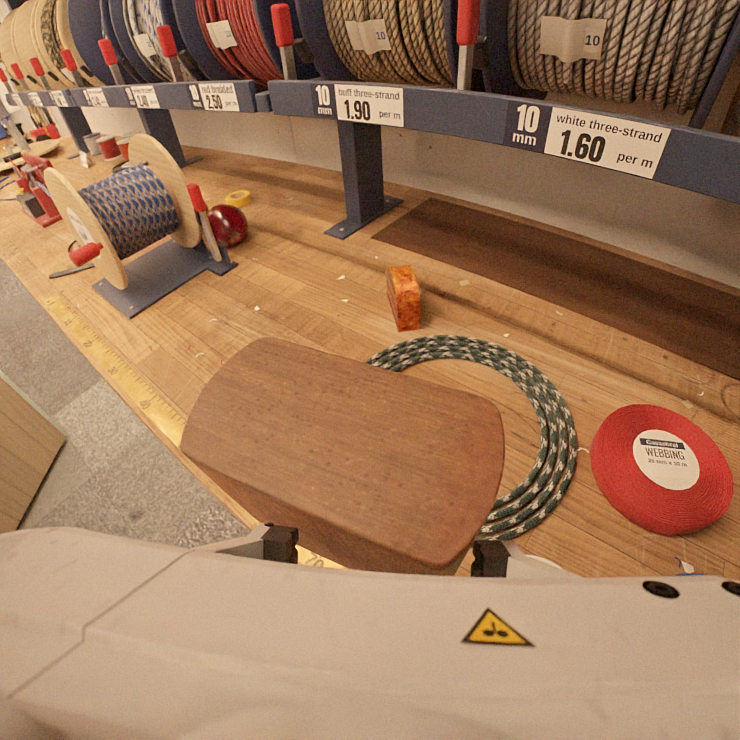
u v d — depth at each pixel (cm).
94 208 50.0
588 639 6.2
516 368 45.4
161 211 56.8
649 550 30.6
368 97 37.1
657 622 6.6
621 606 7.2
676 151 24.5
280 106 44.8
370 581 8.3
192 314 57.3
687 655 5.6
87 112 163.0
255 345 15.4
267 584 7.8
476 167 72.9
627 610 7.1
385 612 7.1
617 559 30.4
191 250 70.3
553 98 56.4
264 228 75.2
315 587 7.9
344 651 5.9
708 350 46.4
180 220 62.8
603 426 37.1
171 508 128.2
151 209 55.6
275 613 6.8
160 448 145.7
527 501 34.3
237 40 51.2
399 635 6.4
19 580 6.5
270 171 99.1
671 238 58.2
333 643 6.1
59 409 162.0
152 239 59.3
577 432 39.6
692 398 41.4
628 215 60.6
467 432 12.2
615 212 61.7
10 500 118.6
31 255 78.2
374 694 5.2
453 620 6.9
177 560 8.4
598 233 66.0
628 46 28.9
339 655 5.8
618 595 7.7
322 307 56.3
